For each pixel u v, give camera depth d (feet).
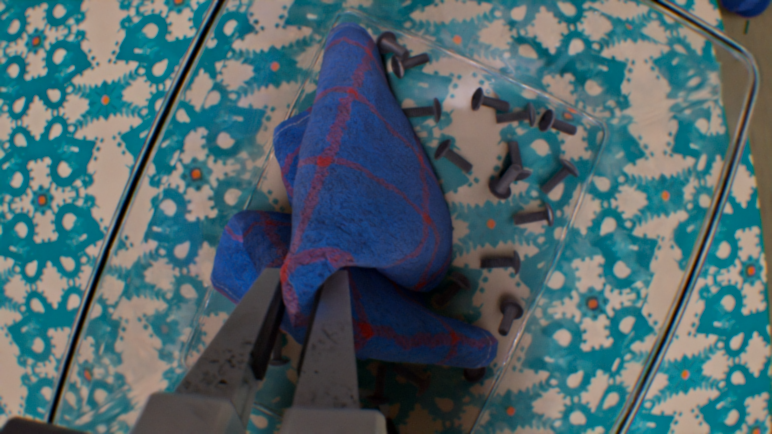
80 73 0.872
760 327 0.804
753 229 0.810
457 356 0.499
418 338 0.454
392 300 0.481
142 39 0.868
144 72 0.866
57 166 0.869
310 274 0.336
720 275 0.811
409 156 0.565
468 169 0.780
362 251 0.369
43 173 0.870
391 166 0.505
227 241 0.694
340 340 0.308
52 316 0.862
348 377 0.279
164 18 0.867
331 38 0.665
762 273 0.806
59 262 0.864
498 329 0.735
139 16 0.870
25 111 0.876
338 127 0.491
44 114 0.874
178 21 0.866
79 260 0.862
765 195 1.094
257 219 0.596
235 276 0.720
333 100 0.529
